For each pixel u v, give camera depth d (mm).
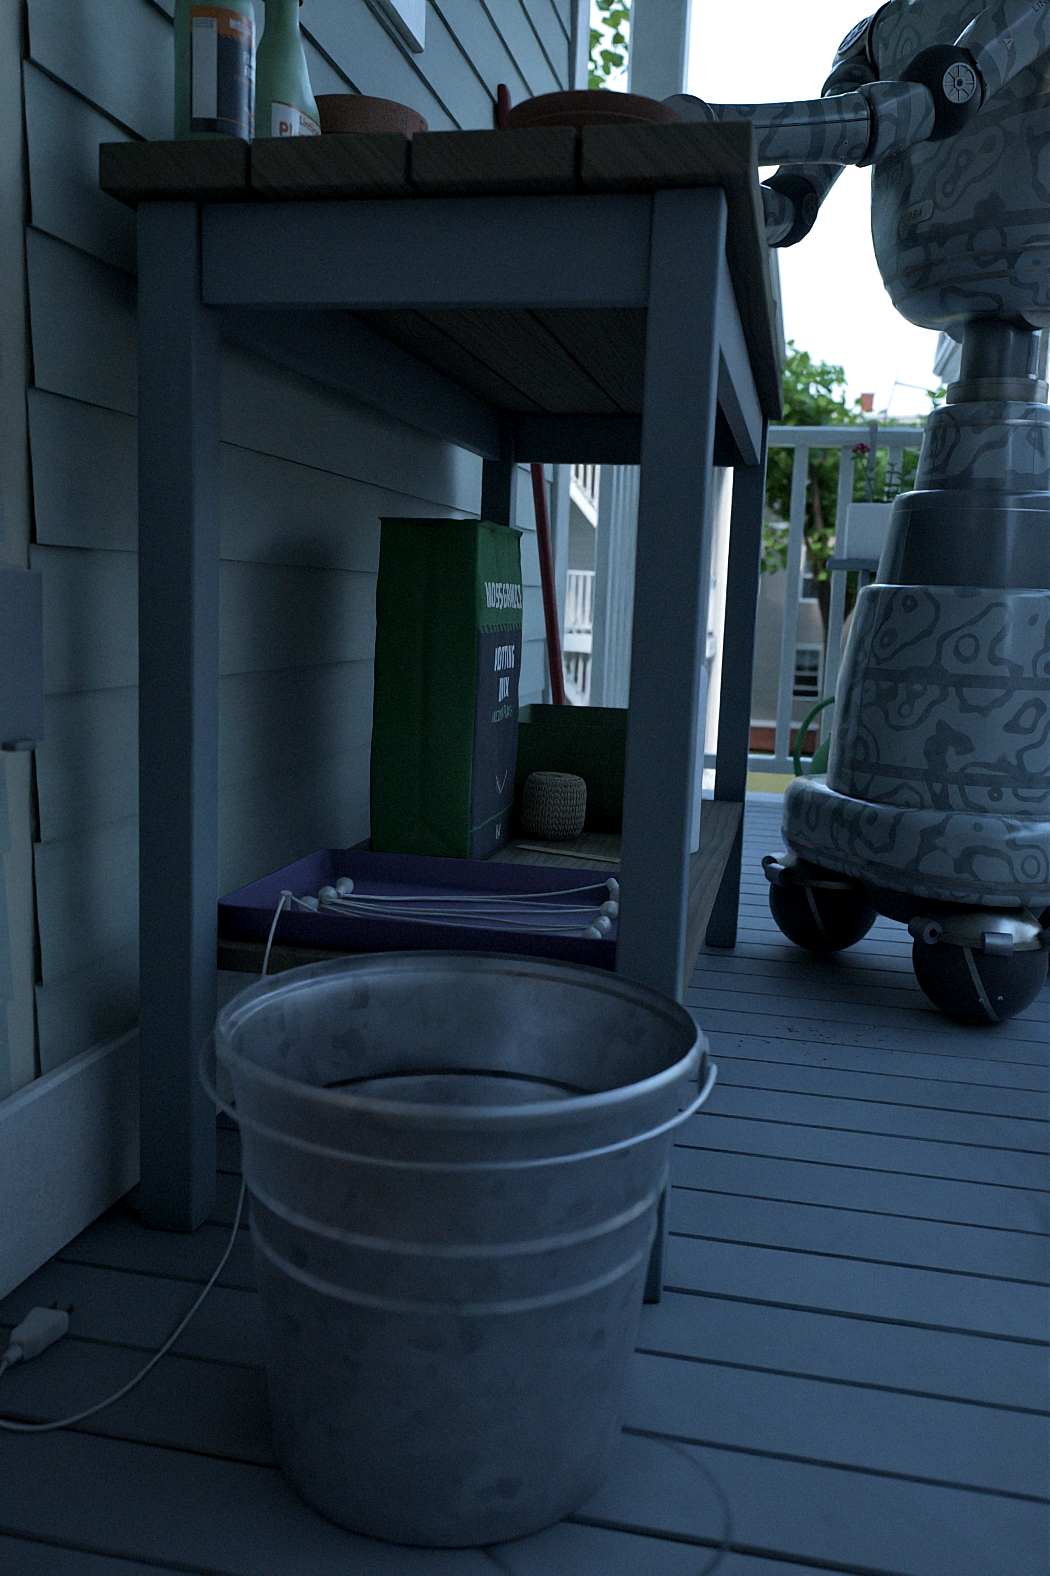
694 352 849
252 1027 786
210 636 975
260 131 1009
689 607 871
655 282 849
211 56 904
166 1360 848
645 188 848
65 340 920
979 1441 798
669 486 864
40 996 951
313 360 1180
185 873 973
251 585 1261
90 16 926
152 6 1013
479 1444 675
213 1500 720
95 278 958
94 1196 1013
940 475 1670
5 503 873
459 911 1147
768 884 2378
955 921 1566
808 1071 1424
